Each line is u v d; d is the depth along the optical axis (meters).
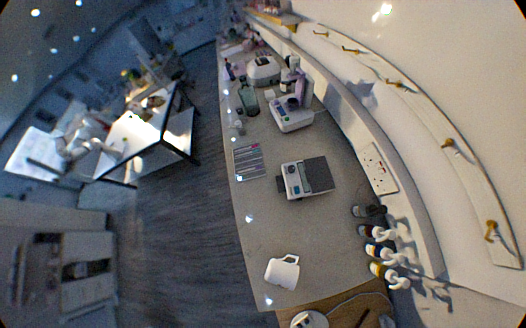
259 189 0.437
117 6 1.288
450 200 0.124
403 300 0.228
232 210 1.313
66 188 1.901
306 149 0.461
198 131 1.862
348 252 0.308
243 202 0.430
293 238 0.358
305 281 0.301
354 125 0.328
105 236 1.225
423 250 0.154
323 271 0.302
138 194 1.658
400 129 0.215
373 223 0.321
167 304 0.971
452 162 0.112
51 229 0.656
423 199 0.184
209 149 1.678
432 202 0.162
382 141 0.259
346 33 0.239
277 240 0.364
